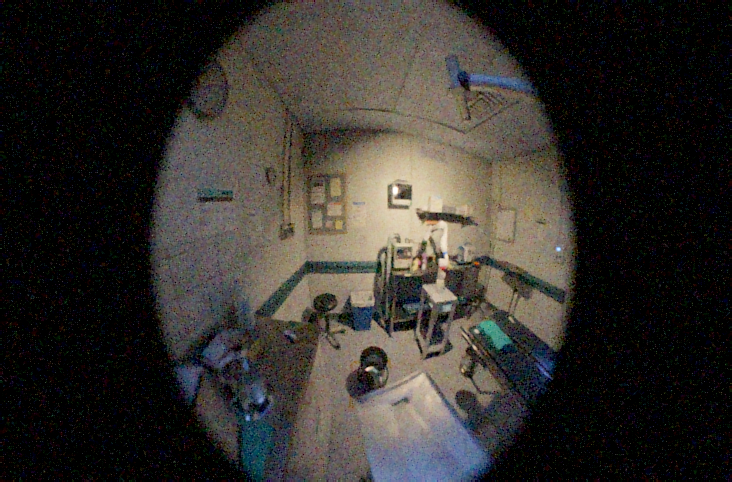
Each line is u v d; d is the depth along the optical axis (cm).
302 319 174.0
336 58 65.8
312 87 91.4
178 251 23.7
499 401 58.9
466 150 177.4
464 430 20.4
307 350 56.1
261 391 27.5
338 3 26.1
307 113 127.5
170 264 19.1
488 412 57.0
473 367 73.6
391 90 100.5
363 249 202.3
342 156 178.3
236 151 56.2
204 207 38.6
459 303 189.9
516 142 93.4
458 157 181.6
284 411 28.9
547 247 78.6
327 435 60.4
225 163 49.2
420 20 32.0
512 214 143.1
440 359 134.1
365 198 190.0
